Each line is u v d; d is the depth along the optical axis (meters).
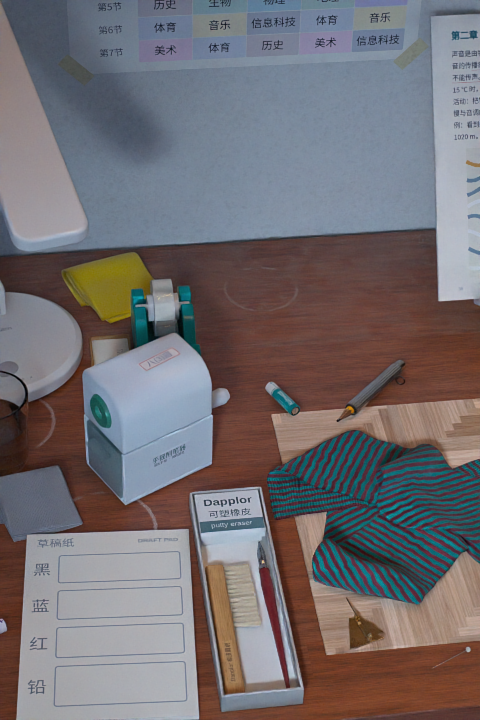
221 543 1.220
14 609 1.166
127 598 1.169
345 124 1.496
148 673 1.114
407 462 1.246
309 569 1.200
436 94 1.384
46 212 1.011
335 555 1.172
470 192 1.402
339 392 1.371
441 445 1.314
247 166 1.512
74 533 1.221
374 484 1.269
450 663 1.134
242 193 1.531
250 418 1.341
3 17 1.142
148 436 1.221
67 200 1.020
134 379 1.207
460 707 1.103
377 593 1.167
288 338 1.430
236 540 1.220
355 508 1.250
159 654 1.128
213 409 1.349
